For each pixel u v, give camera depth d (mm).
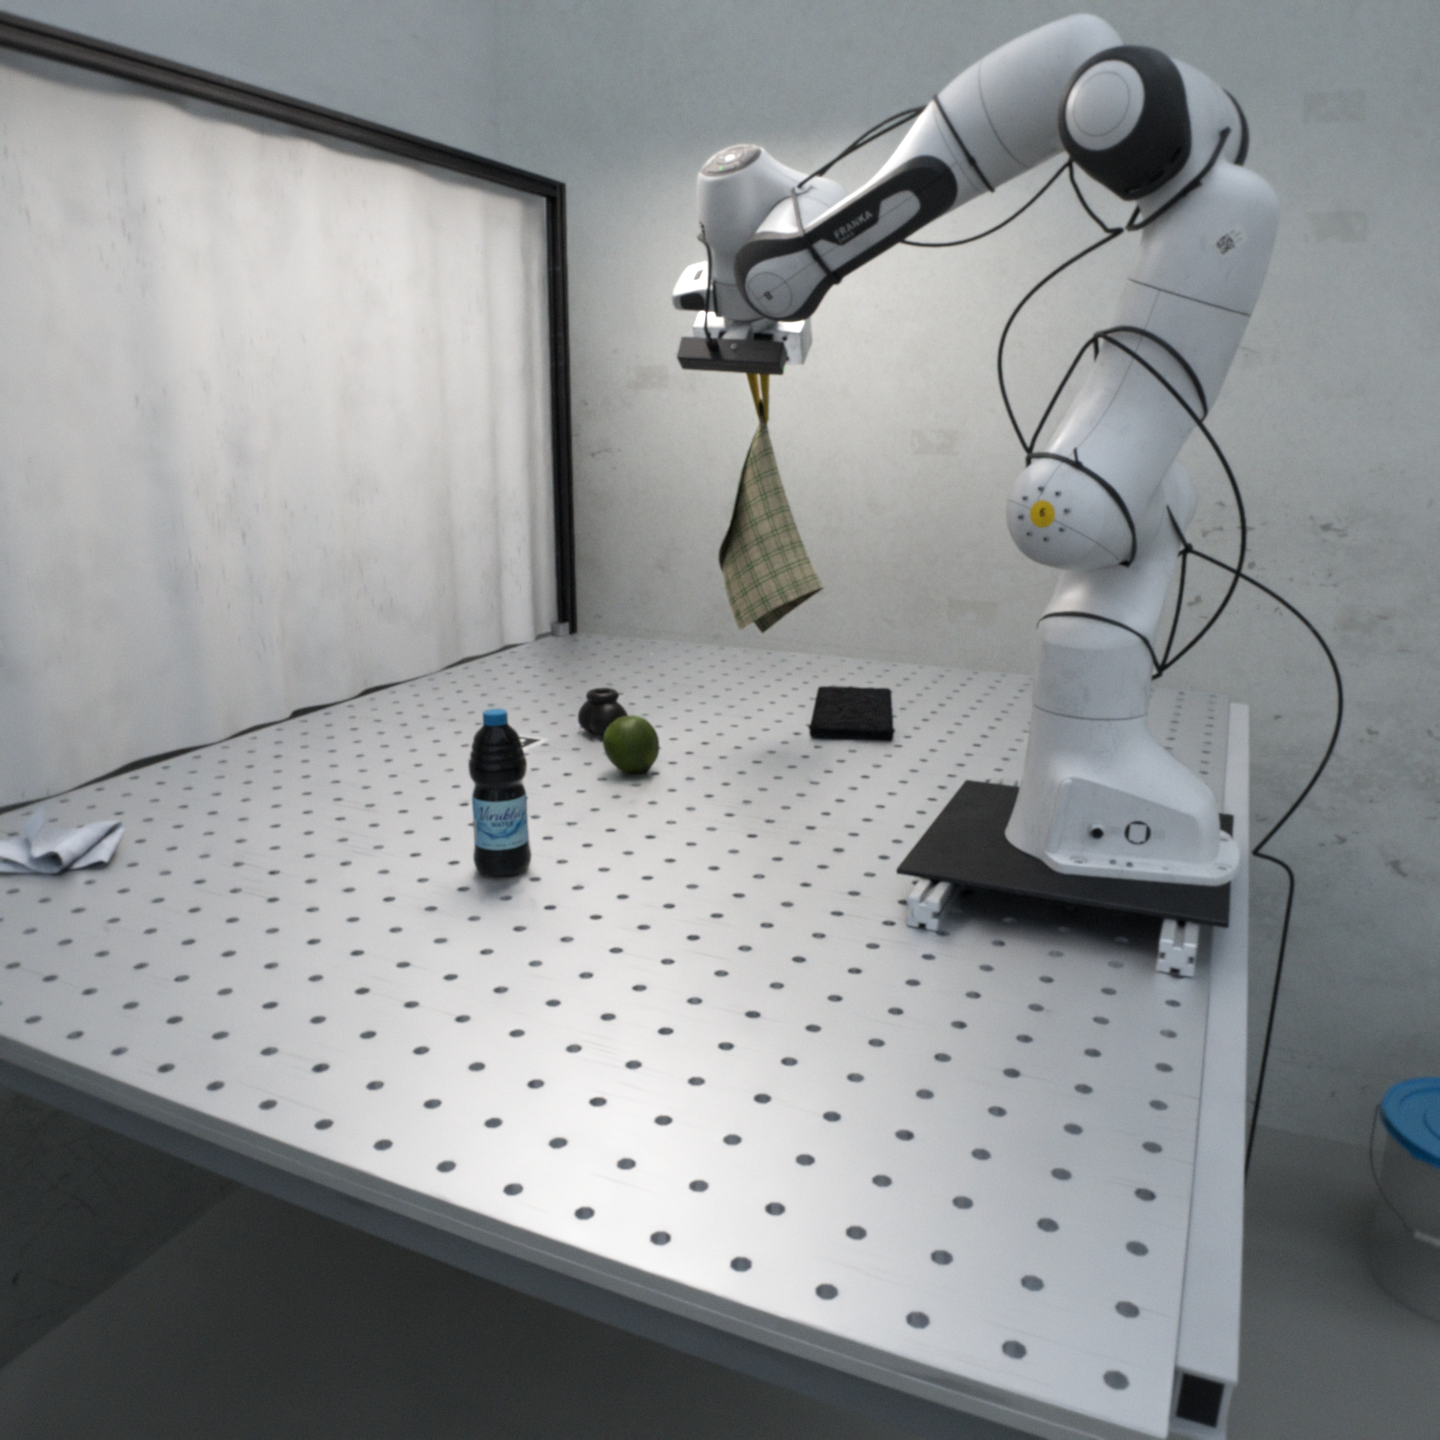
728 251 1246
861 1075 799
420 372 1905
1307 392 1866
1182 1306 586
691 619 2445
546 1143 721
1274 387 1885
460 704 1805
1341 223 1786
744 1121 745
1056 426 2046
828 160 2098
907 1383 558
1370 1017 2059
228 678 1615
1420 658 1889
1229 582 1988
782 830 1267
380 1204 694
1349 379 1836
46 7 1439
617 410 2399
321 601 1770
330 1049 826
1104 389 973
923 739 1619
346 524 1799
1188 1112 750
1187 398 951
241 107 1479
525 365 2196
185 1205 1895
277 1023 860
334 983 922
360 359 1790
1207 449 1952
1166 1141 720
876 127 1217
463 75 2235
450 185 1942
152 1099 769
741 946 994
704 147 2188
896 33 1994
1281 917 2085
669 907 1080
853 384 2181
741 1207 663
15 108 1231
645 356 2344
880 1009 887
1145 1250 629
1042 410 2050
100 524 1418
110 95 1341
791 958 970
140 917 1038
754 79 2117
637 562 2466
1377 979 2039
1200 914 967
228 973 936
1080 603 1068
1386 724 1935
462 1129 734
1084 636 1040
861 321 2145
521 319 2161
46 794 1362
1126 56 869
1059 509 952
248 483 1612
